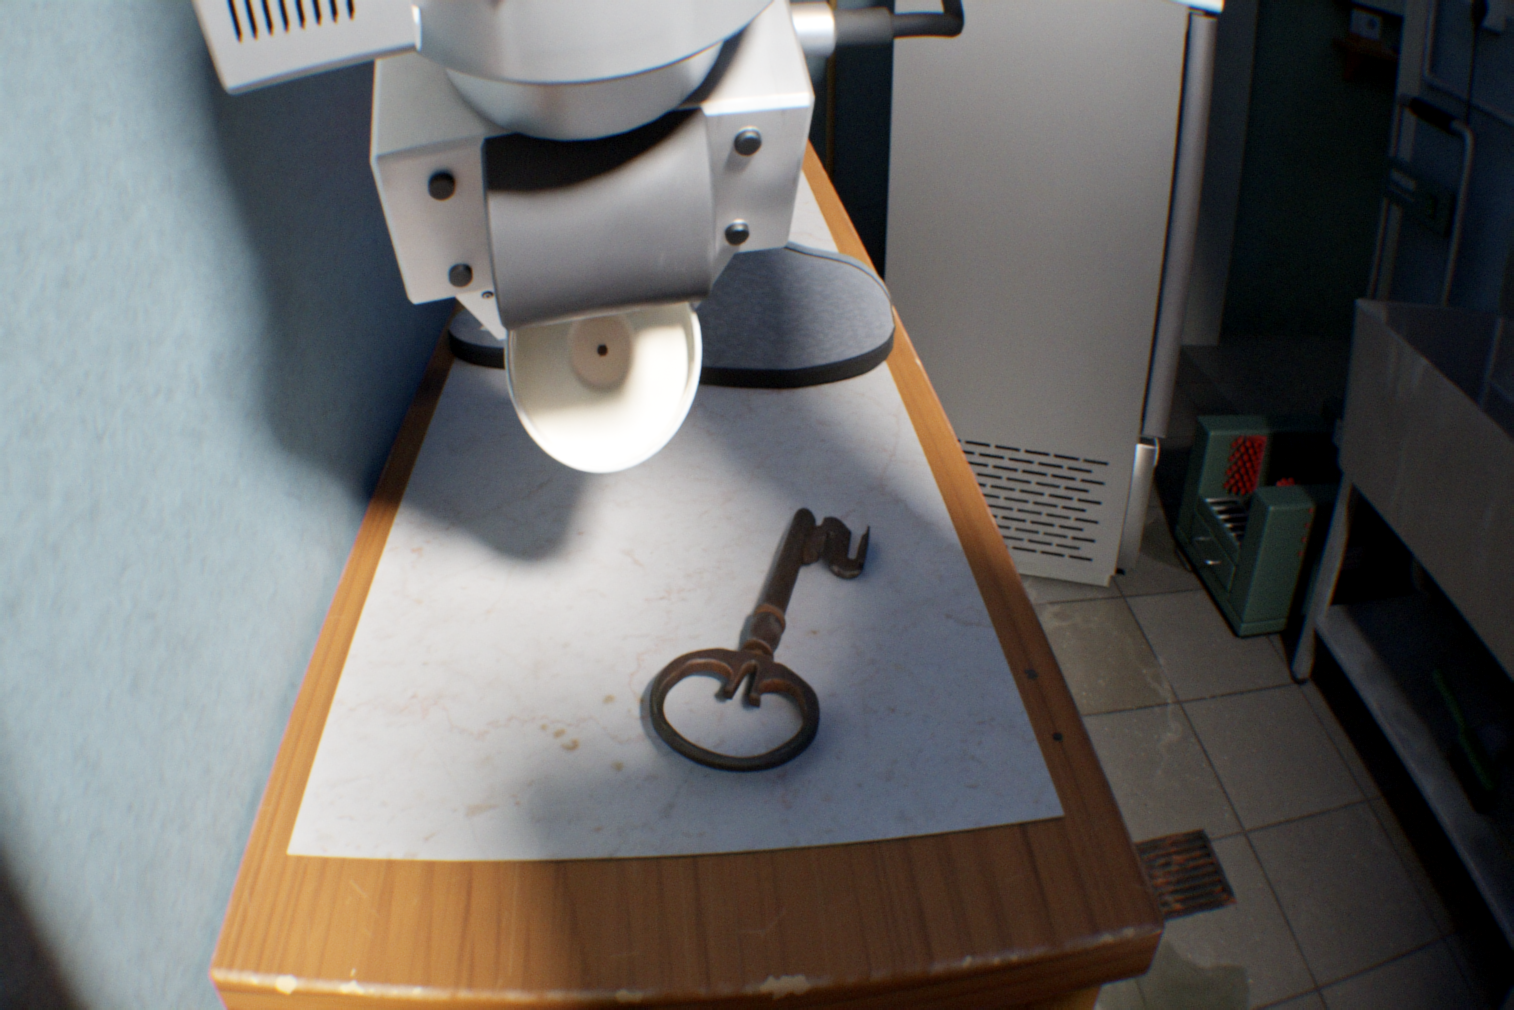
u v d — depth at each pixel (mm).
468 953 260
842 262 543
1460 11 1521
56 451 192
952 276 1831
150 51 229
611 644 367
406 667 354
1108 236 1717
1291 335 3165
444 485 455
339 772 311
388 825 294
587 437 287
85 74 195
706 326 521
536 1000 251
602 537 422
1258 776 1569
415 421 507
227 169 289
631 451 290
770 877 285
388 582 395
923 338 1896
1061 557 2008
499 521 431
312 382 379
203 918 252
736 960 262
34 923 165
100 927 194
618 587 395
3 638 166
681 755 312
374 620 375
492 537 422
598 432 287
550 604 386
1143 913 268
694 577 400
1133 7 1535
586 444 288
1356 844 1420
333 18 133
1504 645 1112
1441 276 1716
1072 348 1824
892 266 1854
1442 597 1760
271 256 332
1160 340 1768
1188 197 1644
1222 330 3140
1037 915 270
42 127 178
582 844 293
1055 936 264
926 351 1906
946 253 1816
